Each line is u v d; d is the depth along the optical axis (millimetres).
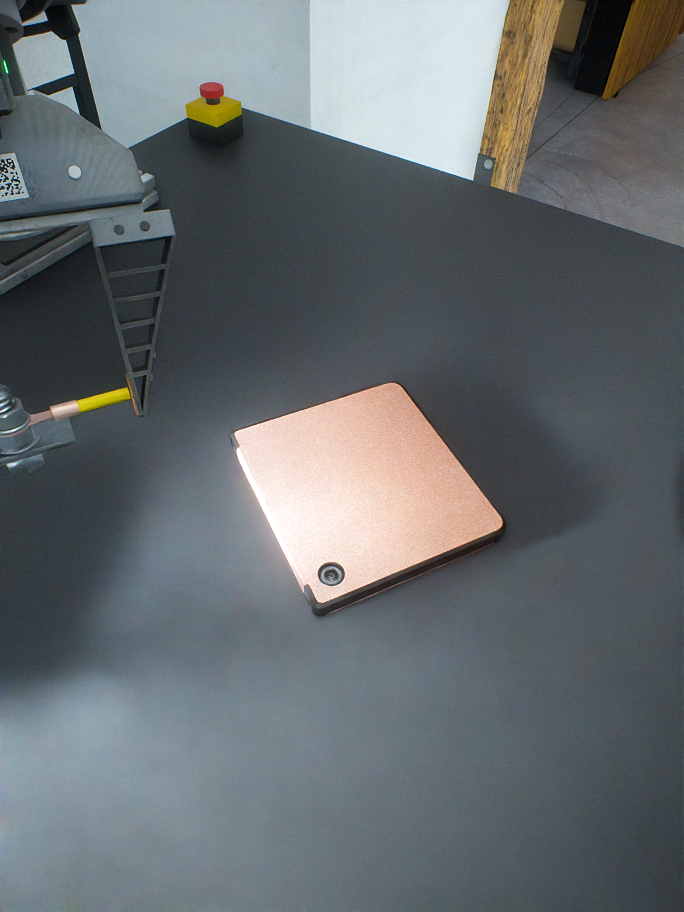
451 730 496
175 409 705
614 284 884
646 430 708
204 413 702
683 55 4109
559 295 864
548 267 905
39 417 329
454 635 546
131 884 425
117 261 881
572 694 517
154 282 853
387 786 469
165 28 1723
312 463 638
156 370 744
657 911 425
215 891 424
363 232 948
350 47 1634
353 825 452
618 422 714
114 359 753
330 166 1076
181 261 885
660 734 499
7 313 801
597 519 628
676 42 4265
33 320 794
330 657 530
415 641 541
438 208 1000
